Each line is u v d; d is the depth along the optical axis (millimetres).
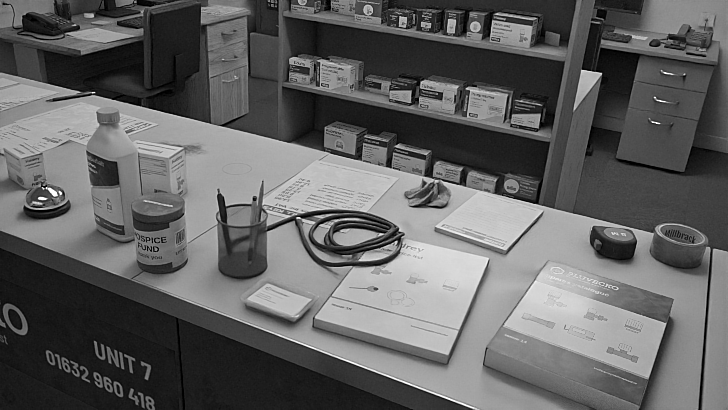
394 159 2859
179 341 1289
